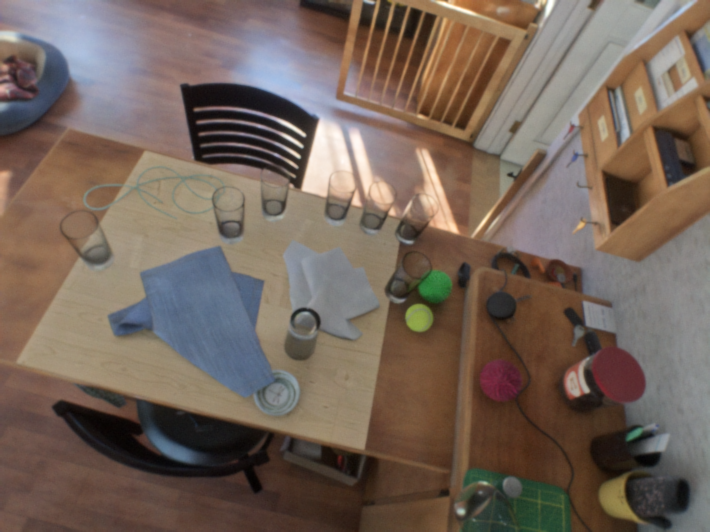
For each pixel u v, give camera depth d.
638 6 1.916
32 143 2.209
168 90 2.566
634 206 1.070
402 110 2.722
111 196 1.111
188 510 1.570
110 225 1.067
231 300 1.027
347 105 2.790
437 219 2.466
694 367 0.821
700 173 0.808
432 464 0.938
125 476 1.584
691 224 0.913
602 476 0.881
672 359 0.877
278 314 1.038
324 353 1.012
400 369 1.030
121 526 1.507
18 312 0.928
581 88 2.301
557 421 0.922
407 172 2.600
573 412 0.939
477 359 0.959
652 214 0.912
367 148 2.635
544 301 1.070
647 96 1.053
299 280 1.082
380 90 2.925
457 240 1.252
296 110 1.338
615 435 0.846
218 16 2.997
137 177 1.150
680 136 0.981
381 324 1.075
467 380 0.933
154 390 0.903
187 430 1.134
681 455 0.797
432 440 0.963
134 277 1.014
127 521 1.517
